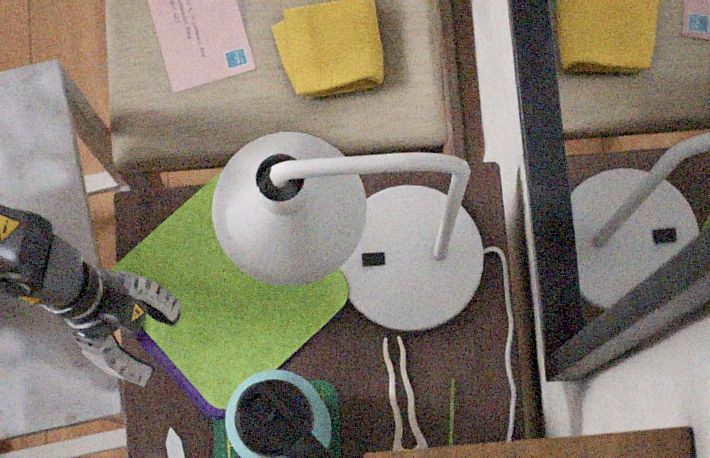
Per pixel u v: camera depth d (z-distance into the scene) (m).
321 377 1.530
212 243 1.552
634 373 0.996
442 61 2.381
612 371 1.085
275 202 1.111
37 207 1.676
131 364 1.139
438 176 1.565
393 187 1.549
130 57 1.936
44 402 1.637
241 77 1.930
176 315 1.173
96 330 1.087
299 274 1.200
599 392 1.154
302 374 1.530
